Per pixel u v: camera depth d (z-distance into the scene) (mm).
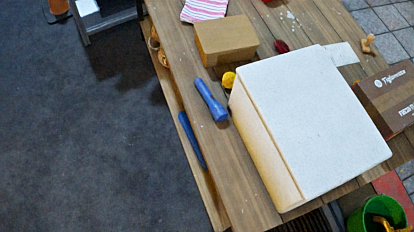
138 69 1961
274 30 1152
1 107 1763
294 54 816
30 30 2079
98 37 2074
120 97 1853
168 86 1679
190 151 1506
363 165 670
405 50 2242
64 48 2013
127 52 2023
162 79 1699
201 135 922
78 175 1602
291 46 1118
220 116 911
